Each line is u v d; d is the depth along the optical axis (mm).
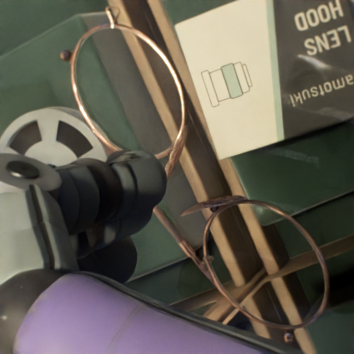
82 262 213
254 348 123
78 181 170
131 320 125
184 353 121
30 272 134
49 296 128
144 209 189
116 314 126
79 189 170
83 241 195
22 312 130
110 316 125
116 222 201
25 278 133
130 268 222
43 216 149
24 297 131
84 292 128
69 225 169
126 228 205
